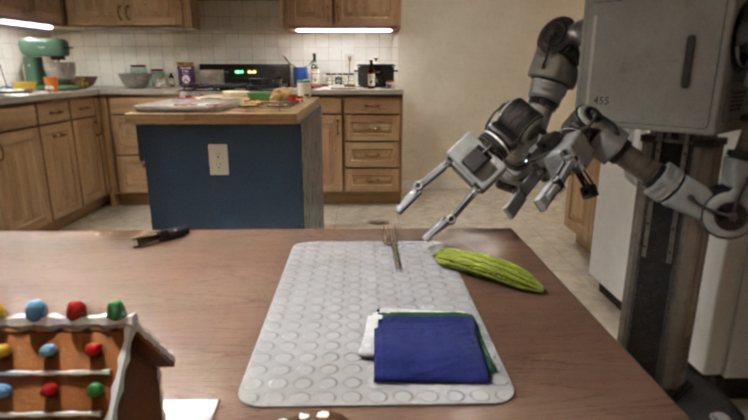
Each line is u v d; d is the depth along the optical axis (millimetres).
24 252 972
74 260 932
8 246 1004
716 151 1219
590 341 660
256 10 4459
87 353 360
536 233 3587
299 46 4541
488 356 609
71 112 3628
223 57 4548
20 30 4072
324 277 853
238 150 1997
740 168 977
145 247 1000
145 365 431
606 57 1134
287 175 2026
